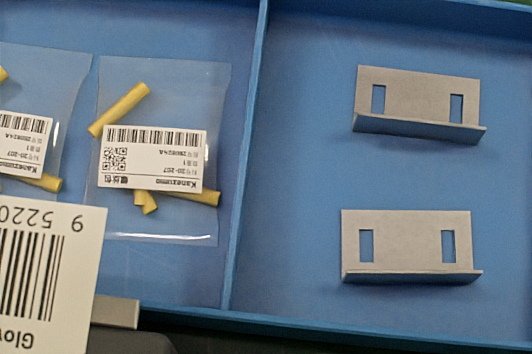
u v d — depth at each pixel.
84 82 0.348
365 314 0.323
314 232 0.332
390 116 0.329
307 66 0.351
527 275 0.328
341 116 0.345
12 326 0.248
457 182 0.338
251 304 0.324
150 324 0.325
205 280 0.326
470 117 0.345
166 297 0.324
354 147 0.342
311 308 0.324
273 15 0.356
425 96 0.347
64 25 0.355
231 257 0.306
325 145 0.342
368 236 0.332
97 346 0.248
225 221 0.333
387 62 0.352
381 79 0.348
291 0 0.347
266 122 0.344
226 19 0.356
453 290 0.326
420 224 0.332
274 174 0.338
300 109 0.346
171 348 0.252
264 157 0.340
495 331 0.322
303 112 0.346
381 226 0.331
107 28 0.355
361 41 0.355
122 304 0.252
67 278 0.253
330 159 0.340
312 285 0.326
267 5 0.335
